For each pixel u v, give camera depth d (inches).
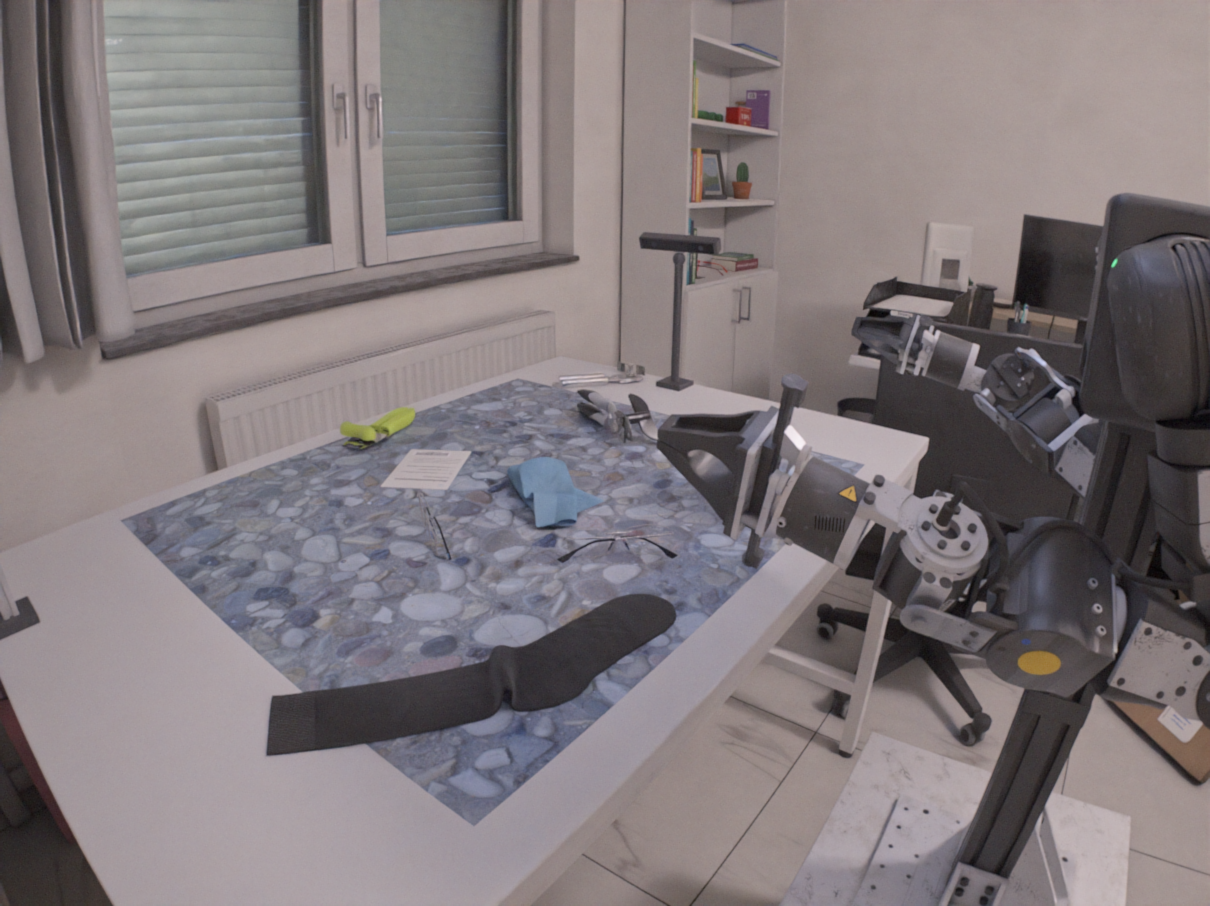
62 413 49.71
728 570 33.60
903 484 48.00
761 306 123.29
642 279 106.16
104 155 41.81
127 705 22.83
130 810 18.48
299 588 31.04
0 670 23.39
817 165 120.40
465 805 20.40
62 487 50.81
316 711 23.66
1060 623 14.24
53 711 21.86
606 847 52.43
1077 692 22.77
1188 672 13.82
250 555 33.46
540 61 91.63
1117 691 14.45
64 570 30.84
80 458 51.75
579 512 38.90
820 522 16.82
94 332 48.27
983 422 51.62
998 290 108.65
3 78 35.36
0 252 40.44
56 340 43.59
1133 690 14.32
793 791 57.76
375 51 70.45
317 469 43.41
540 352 92.28
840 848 31.86
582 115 92.94
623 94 98.67
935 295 86.49
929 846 31.10
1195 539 13.58
